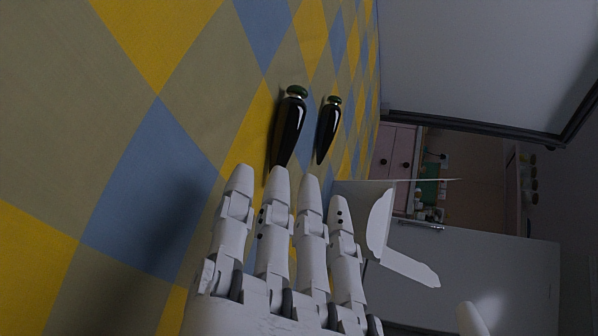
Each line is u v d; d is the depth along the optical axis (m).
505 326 1.419
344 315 0.121
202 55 0.165
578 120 0.712
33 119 0.084
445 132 2.755
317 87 0.361
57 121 0.093
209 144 0.185
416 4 0.656
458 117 0.929
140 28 0.121
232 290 0.102
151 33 0.128
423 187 2.316
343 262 0.150
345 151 0.561
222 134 0.197
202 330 0.083
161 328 0.160
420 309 1.582
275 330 0.094
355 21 0.501
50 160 0.093
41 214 0.091
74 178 0.104
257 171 0.251
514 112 0.826
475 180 2.481
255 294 0.103
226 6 0.176
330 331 0.106
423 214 2.150
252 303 0.099
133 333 0.139
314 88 0.352
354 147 0.641
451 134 2.732
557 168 2.343
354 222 0.478
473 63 0.741
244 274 0.111
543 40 0.600
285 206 0.157
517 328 1.395
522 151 2.499
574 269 1.938
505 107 0.824
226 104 0.196
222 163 0.202
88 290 0.113
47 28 0.082
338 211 0.177
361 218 0.472
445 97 0.877
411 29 0.721
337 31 0.407
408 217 1.887
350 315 0.122
